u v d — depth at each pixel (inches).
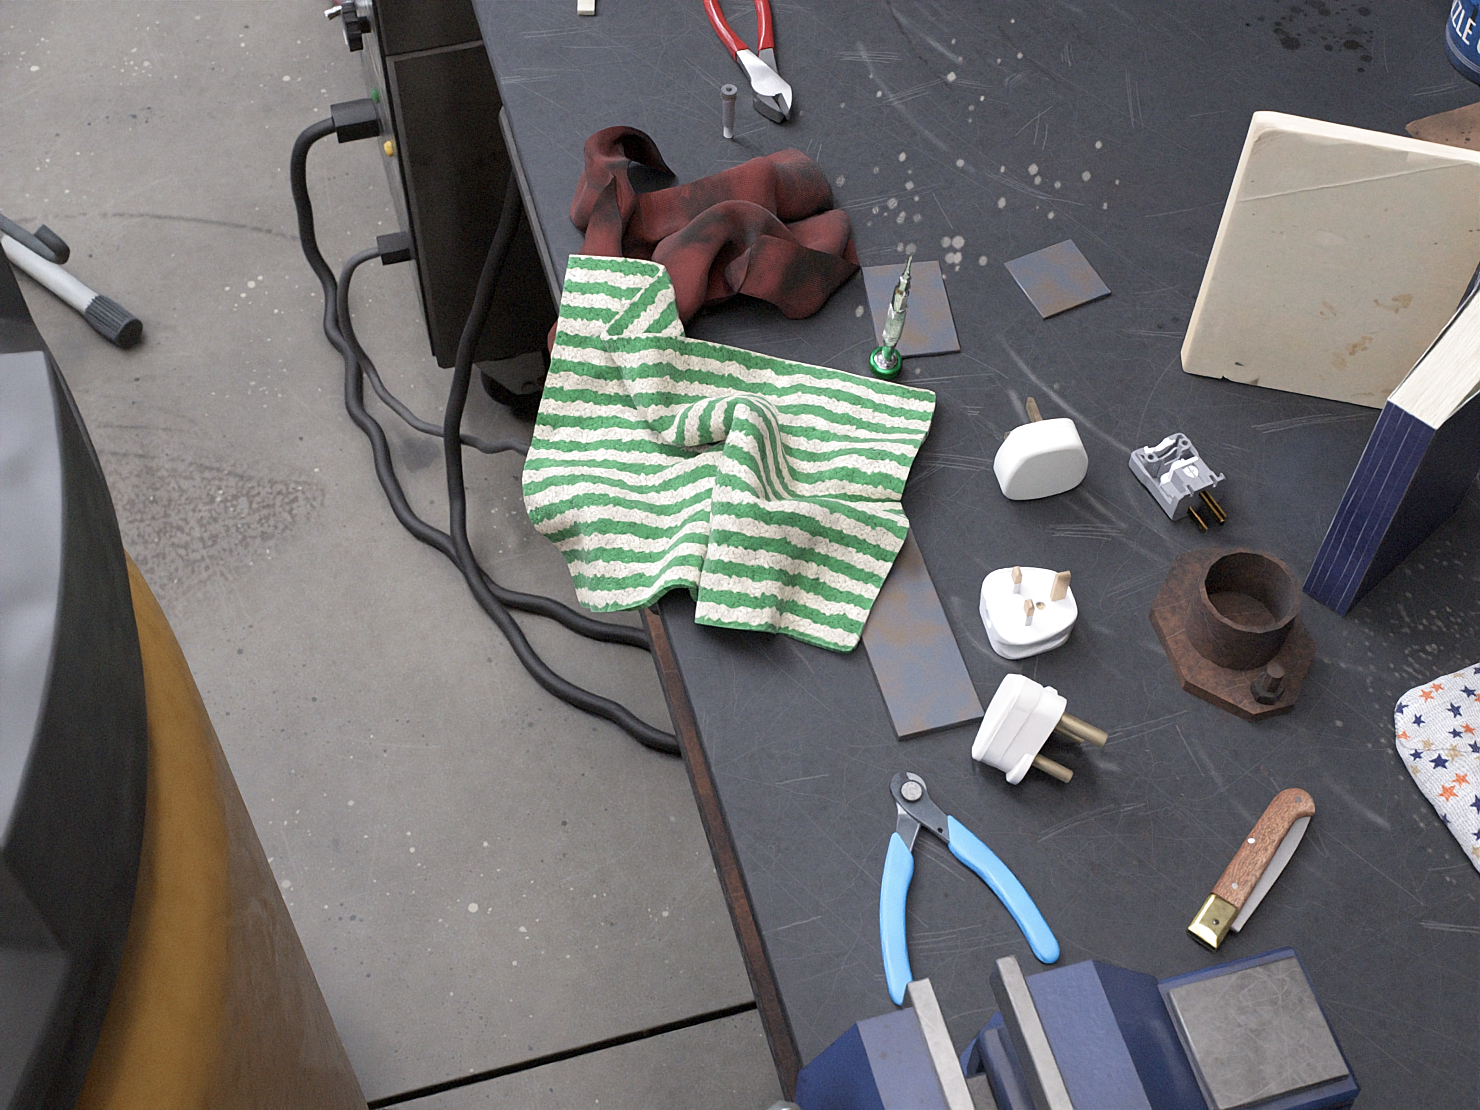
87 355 93.21
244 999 42.31
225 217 98.14
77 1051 32.95
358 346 87.35
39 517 31.49
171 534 87.72
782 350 50.15
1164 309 51.09
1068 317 50.89
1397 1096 39.79
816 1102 35.68
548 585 86.54
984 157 53.98
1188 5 57.46
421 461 90.12
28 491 31.76
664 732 81.65
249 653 84.43
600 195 49.84
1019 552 46.88
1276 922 41.81
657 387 47.29
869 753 43.87
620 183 50.29
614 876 79.03
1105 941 41.52
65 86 103.00
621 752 82.09
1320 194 44.21
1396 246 44.93
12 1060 30.31
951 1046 34.62
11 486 31.81
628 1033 75.52
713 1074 74.65
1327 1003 40.84
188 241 97.23
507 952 77.20
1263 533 47.28
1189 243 52.36
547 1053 75.01
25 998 30.73
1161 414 49.21
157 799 39.64
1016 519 47.40
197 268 96.28
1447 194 43.39
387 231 97.79
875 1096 34.31
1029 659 45.26
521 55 55.90
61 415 32.78
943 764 43.75
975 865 42.02
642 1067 74.75
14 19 105.72
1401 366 47.96
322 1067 52.63
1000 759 42.60
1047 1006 35.13
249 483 89.30
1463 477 45.54
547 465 48.18
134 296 95.24
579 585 48.43
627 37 56.37
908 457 47.11
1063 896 42.06
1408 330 46.95
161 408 91.56
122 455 90.05
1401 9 57.50
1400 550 45.81
